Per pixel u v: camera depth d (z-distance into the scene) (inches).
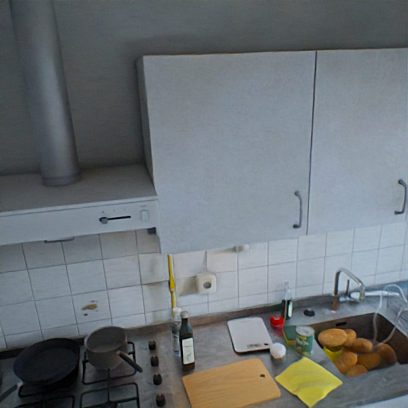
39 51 44.96
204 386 57.65
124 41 55.18
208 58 45.83
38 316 65.29
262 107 49.26
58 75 46.95
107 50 55.05
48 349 64.52
